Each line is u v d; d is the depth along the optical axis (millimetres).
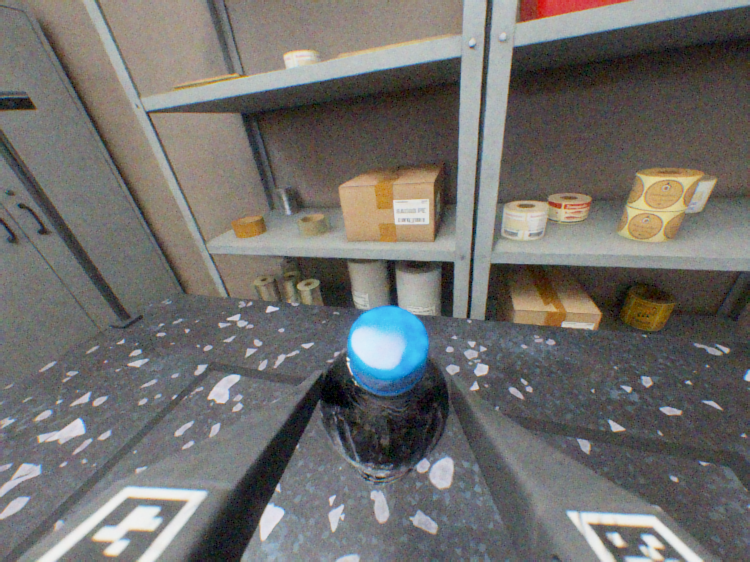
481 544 337
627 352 568
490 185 600
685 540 51
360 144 1068
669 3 412
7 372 1109
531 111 874
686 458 394
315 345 683
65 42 1196
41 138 1160
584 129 860
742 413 440
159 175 1419
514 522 68
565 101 839
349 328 727
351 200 765
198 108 802
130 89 724
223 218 1444
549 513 57
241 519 62
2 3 1047
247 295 1698
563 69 805
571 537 51
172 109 761
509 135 921
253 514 68
